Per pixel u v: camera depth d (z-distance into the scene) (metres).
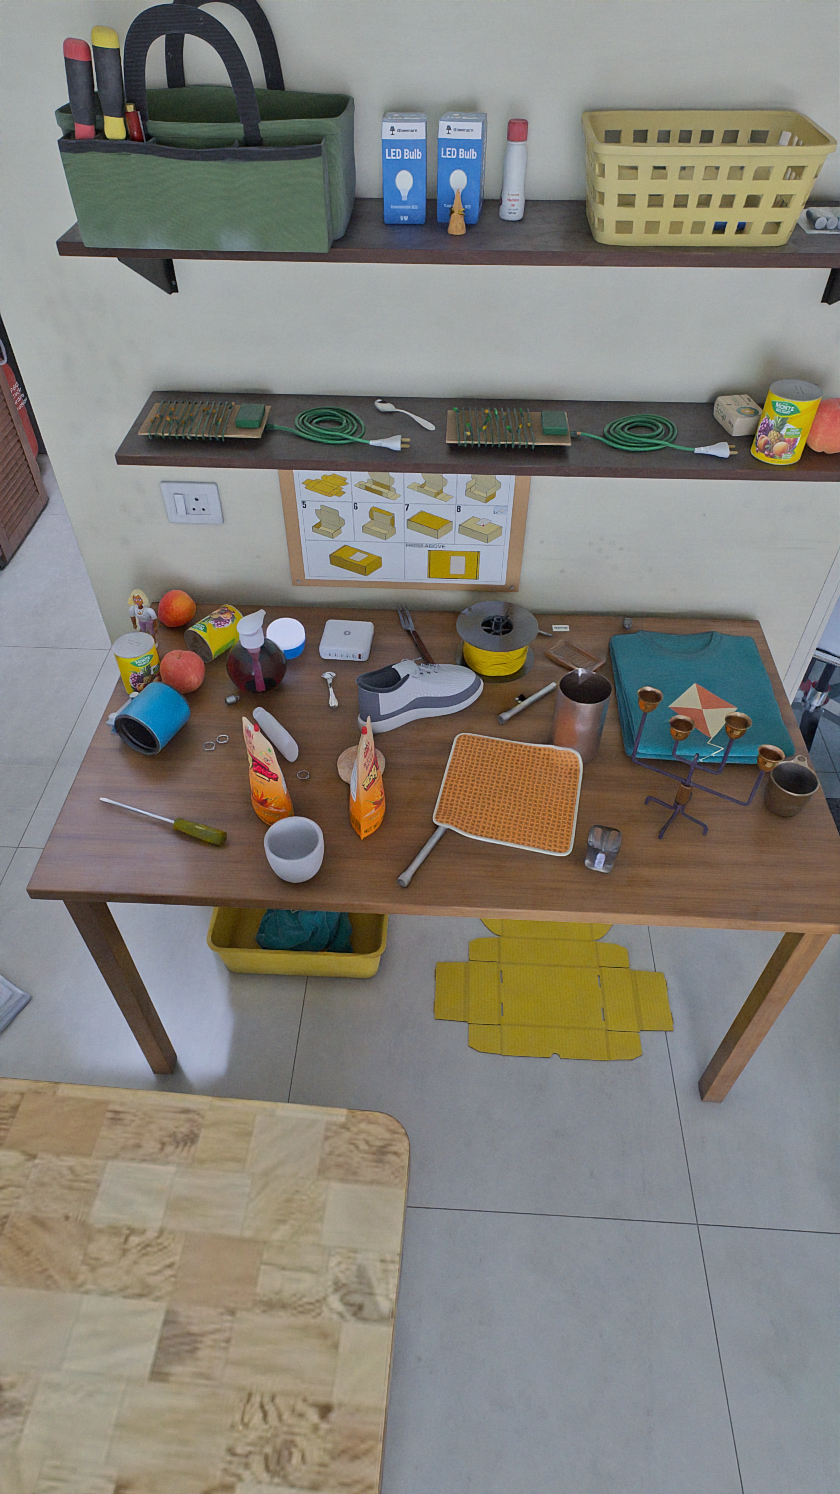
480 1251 1.652
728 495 1.621
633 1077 1.885
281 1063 1.906
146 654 1.571
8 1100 0.956
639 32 1.150
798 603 1.790
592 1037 1.945
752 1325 1.572
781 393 1.288
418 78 1.196
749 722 1.237
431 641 1.752
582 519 1.673
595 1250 1.653
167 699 1.503
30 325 1.462
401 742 1.551
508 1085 1.872
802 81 1.179
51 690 2.761
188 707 1.539
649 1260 1.642
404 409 1.480
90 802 1.453
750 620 1.799
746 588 1.770
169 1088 1.869
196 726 1.580
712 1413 1.486
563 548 1.722
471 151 1.146
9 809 2.416
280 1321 0.813
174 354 1.484
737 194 1.088
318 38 1.171
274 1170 0.905
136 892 1.326
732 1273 1.628
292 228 1.096
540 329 1.423
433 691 1.551
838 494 1.610
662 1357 1.539
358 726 1.563
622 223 1.197
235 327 1.446
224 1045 1.935
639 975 2.053
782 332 1.409
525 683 1.662
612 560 1.737
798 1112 1.834
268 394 1.520
